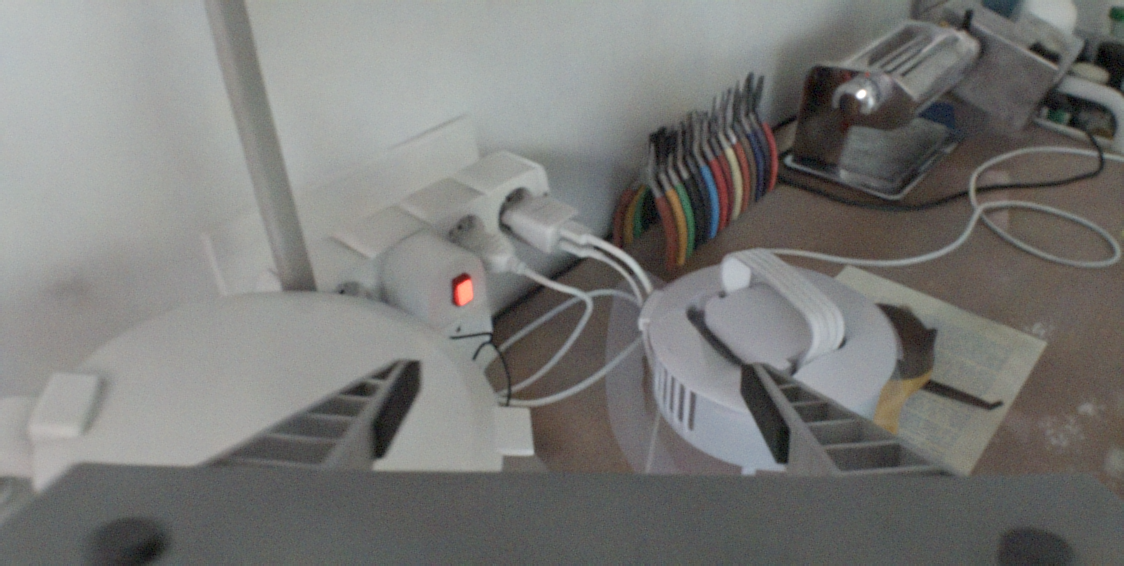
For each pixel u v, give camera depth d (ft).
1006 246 2.612
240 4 1.203
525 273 1.882
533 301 2.440
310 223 1.805
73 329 1.511
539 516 0.240
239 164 1.652
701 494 0.254
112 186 1.471
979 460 1.909
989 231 2.684
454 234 2.041
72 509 0.238
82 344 1.536
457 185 2.027
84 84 1.365
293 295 1.324
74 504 0.241
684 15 2.635
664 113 2.764
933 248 2.613
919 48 2.901
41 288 1.436
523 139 2.272
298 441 0.404
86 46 1.344
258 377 1.145
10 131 1.298
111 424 1.038
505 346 2.258
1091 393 2.069
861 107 2.655
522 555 0.221
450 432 1.129
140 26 1.402
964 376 2.135
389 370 0.525
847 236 2.679
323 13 1.666
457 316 1.823
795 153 3.004
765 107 3.310
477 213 1.994
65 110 1.357
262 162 1.328
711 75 2.901
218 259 1.667
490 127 2.156
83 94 1.370
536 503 0.248
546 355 2.243
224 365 1.155
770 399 0.477
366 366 1.203
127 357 1.141
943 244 2.629
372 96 1.835
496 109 2.147
